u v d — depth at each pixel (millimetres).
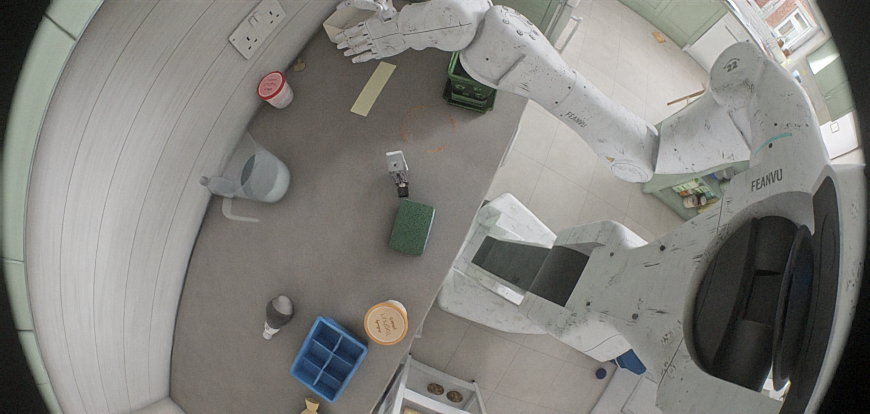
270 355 473
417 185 527
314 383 434
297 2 469
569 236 460
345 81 566
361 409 456
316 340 452
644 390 946
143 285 350
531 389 1276
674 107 1557
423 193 525
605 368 1279
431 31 300
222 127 476
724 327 87
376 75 566
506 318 990
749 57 94
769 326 55
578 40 1630
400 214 487
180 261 472
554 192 1449
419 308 492
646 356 145
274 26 450
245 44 407
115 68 155
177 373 448
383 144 541
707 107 182
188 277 497
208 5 269
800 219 51
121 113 207
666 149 281
